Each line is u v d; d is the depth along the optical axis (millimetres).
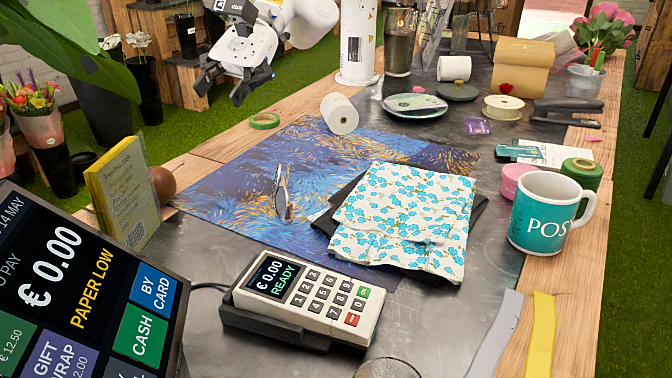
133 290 346
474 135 977
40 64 3187
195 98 3379
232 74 859
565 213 596
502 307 558
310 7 883
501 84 1147
